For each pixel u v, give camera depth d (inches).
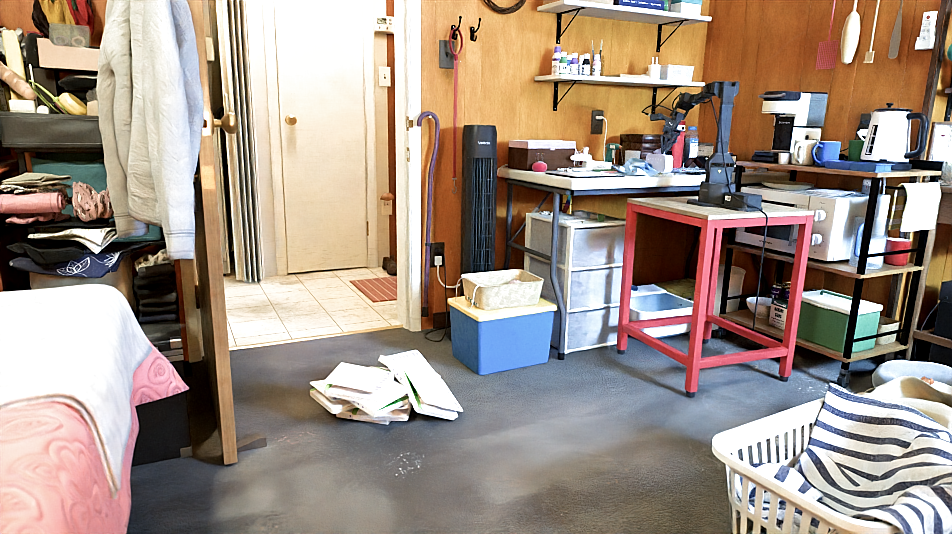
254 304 127.47
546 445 74.27
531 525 59.53
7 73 71.50
